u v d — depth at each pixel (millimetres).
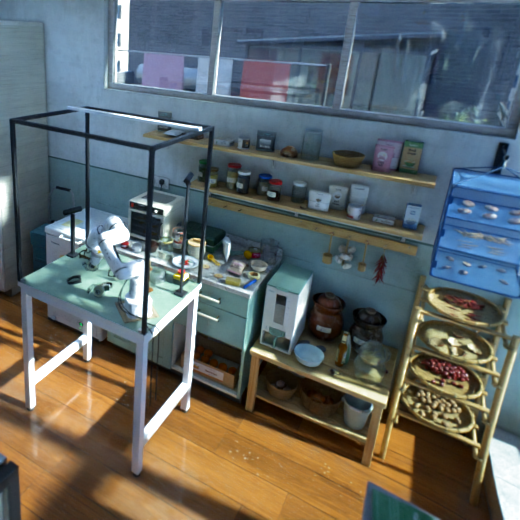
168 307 2494
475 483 2522
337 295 3107
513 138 2457
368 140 2776
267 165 3132
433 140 2606
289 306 2785
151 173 2004
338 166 2733
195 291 2693
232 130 3200
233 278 2858
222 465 2656
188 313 2786
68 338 3640
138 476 2567
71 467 2602
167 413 2728
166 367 3255
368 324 2811
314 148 2947
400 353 2988
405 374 2694
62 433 2811
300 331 3020
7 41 3559
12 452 2675
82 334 3692
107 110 2779
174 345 3223
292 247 3186
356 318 2863
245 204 3287
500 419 2793
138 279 2357
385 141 2690
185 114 3358
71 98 3876
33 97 3888
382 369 2791
